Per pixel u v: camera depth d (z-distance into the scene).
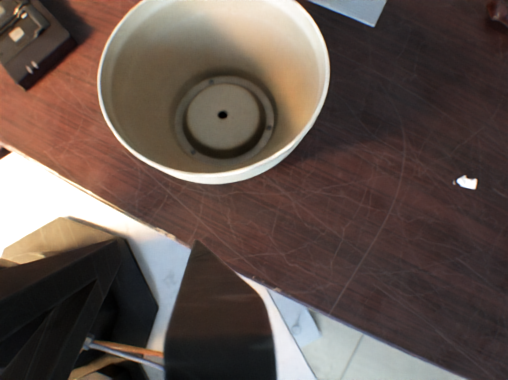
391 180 0.360
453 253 0.343
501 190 0.352
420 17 0.394
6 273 0.099
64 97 0.396
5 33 0.399
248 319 0.075
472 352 0.323
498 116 0.367
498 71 0.378
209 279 0.099
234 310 0.080
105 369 0.388
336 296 0.342
